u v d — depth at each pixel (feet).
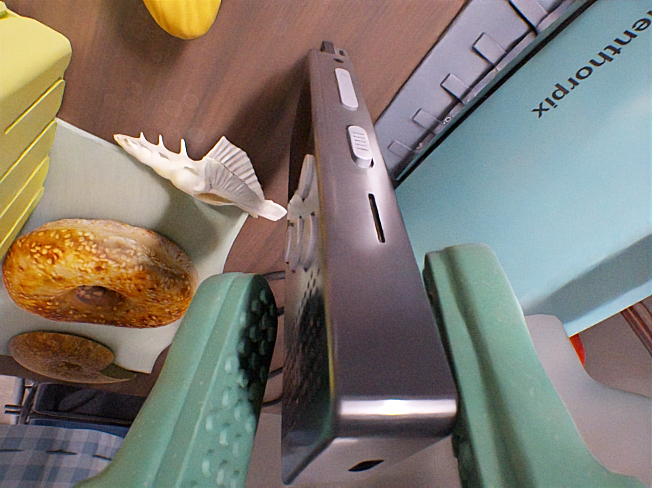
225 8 0.377
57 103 0.417
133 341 0.903
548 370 0.382
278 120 0.483
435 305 0.170
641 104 0.301
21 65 0.302
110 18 0.372
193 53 0.408
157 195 0.557
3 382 7.861
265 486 2.109
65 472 1.003
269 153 0.521
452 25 0.402
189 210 0.585
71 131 0.462
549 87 0.367
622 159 0.309
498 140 0.399
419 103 0.472
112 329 0.855
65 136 0.466
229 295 0.188
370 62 0.435
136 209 0.576
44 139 0.423
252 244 0.668
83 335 0.866
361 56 0.429
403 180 0.532
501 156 0.389
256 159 0.527
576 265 0.353
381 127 0.495
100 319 0.623
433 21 0.405
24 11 0.358
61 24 0.371
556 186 0.345
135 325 0.649
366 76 0.448
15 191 0.393
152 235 0.593
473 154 0.422
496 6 0.389
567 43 0.365
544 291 0.387
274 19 0.390
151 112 0.457
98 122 0.460
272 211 0.537
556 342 0.405
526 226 0.363
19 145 0.350
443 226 0.432
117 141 0.439
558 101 0.354
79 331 0.850
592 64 0.338
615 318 0.988
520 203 0.368
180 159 0.473
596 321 0.462
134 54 0.402
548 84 0.369
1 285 0.692
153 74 0.421
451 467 1.216
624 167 0.307
